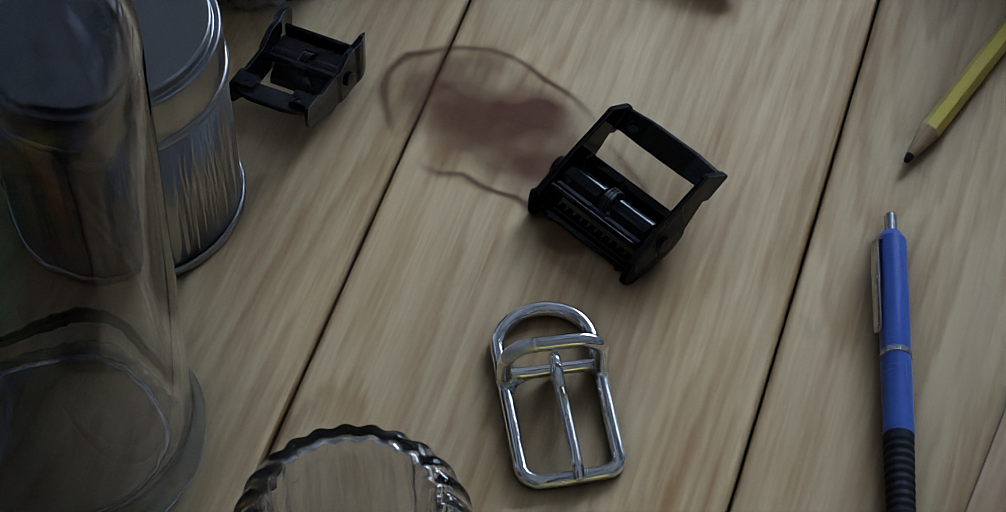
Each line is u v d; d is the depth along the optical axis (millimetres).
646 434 771
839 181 837
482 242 821
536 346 765
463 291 808
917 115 857
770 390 782
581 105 861
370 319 801
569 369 778
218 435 772
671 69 871
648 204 818
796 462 763
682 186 836
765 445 768
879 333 788
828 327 797
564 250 819
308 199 834
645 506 753
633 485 758
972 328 796
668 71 871
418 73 871
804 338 794
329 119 857
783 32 883
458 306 804
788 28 884
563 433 771
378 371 787
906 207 830
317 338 799
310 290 809
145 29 770
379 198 837
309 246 821
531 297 806
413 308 803
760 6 891
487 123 855
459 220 827
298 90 839
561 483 755
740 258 816
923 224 825
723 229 824
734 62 873
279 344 794
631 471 762
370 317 801
